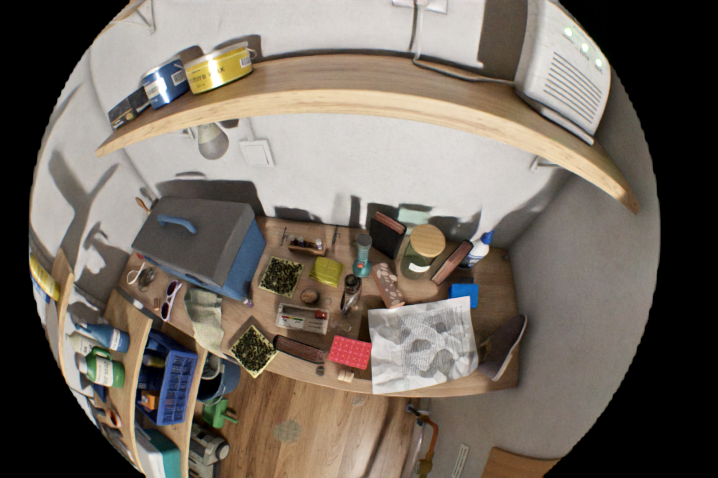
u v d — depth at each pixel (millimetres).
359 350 430
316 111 150
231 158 495
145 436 276
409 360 422
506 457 183
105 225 463
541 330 335
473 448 341
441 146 371
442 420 634
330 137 409
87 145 297
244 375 1062
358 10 191
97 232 423
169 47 217
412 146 388
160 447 284
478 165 379
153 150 489
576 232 278
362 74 160
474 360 400
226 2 164
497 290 505
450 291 516
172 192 681
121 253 555
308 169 494
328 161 464
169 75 178
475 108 119
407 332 463
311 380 406
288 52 264
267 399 979
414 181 462
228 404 926
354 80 146
